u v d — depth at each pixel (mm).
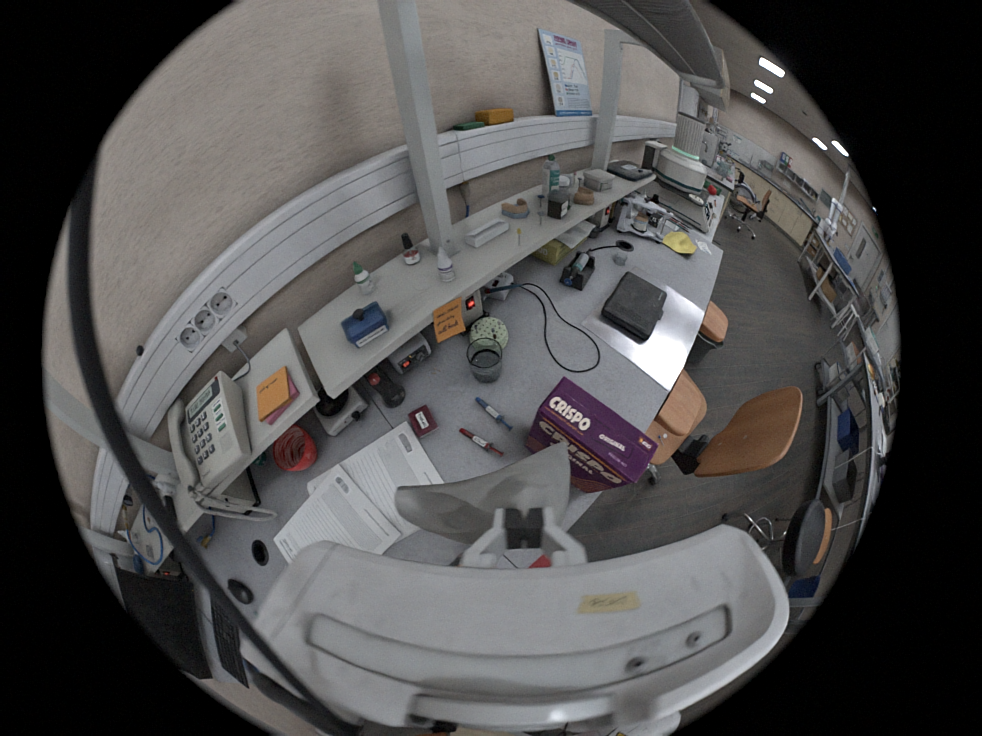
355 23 135
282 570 370
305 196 310
